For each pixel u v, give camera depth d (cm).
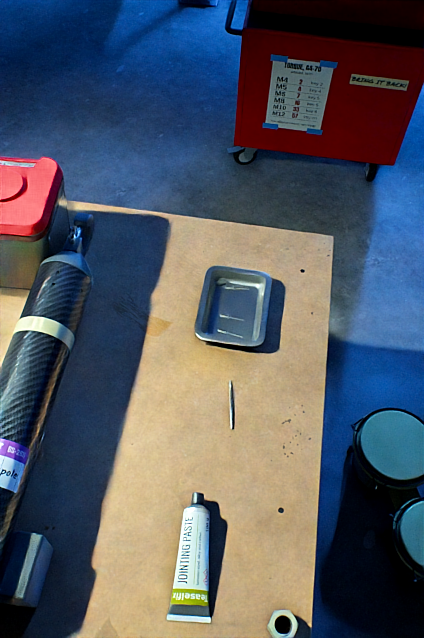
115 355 104.8
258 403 100.8
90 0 327.4
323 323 109.9
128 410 99.3
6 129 269.7
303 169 262.6
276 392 102.1
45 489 91.9
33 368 88.7
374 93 220.7
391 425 176.8
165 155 264.3
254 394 101.7
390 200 254.4
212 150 267.1
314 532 89.8
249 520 90.4
